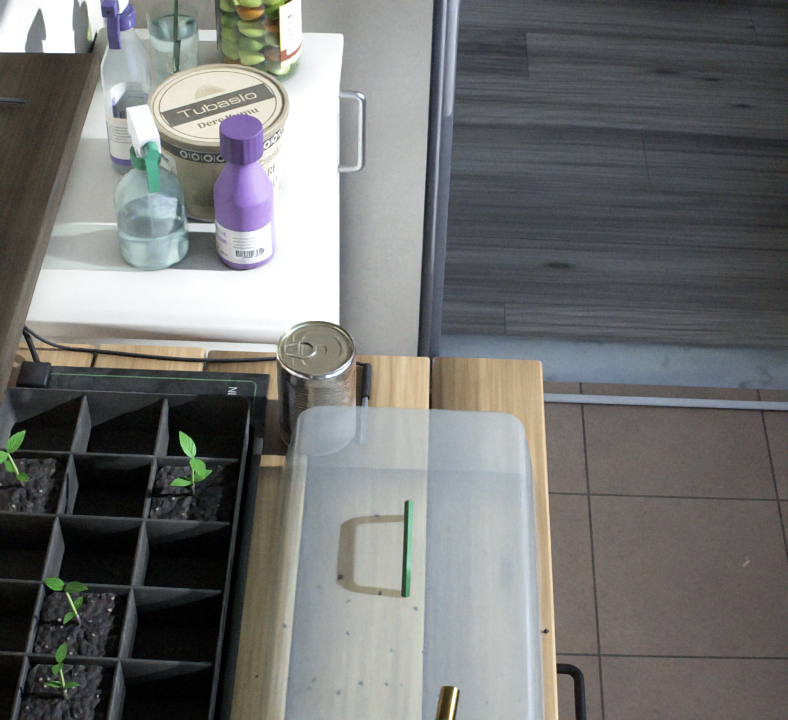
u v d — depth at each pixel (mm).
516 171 3261
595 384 2816
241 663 1323
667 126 3394
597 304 2970
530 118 3400
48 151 1191
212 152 1716
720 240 3118
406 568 1227
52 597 1303
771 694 2342
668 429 2740
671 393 2804
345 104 2254
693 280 3027
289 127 1933
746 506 2615
